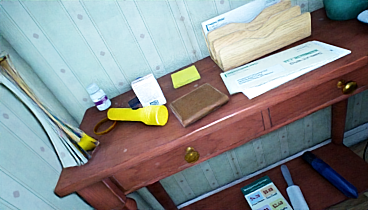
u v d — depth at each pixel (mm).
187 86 570
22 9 532
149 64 675
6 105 471
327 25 574
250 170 1056
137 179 498
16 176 423
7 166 414
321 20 611
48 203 469
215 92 466
